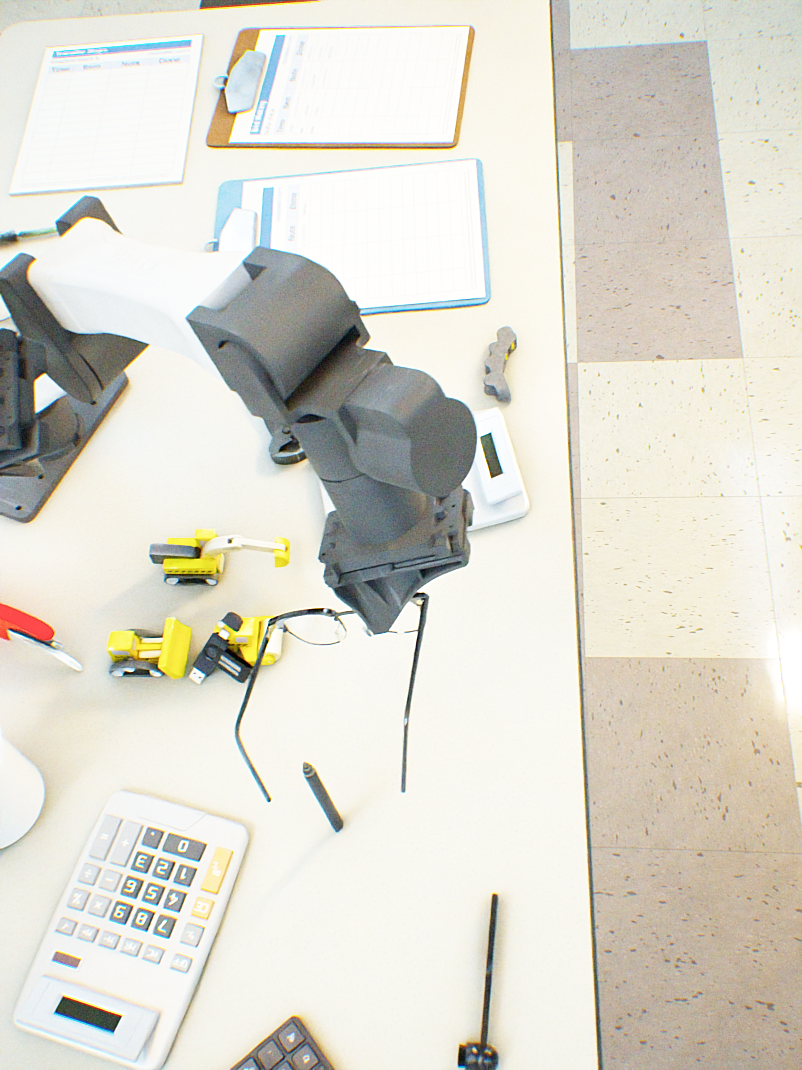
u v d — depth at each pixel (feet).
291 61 4.707
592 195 7.562
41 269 2.412
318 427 2.164
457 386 3.762
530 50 4.608
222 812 3.088
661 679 5.746
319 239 4.161
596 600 6.013
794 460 6.335
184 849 2.993
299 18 4.874
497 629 3.286
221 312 2.042
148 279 2.228
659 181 7.563
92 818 3.119
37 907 3.009
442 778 3.073
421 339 3.883
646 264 7.198
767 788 5.410
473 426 2.106
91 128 4.619
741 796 5.402
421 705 3.188
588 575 6.095
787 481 6.270
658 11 8.465
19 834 3.071
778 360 6.702
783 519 6.149
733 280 7.055
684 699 5.679
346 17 4.844
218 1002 2.838
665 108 7.920
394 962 2.842
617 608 5.976
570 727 3.110
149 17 4.985
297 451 3.692
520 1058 2.702
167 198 4.380
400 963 2.840
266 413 2.124
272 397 2.058
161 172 4.440
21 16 9.258
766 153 7.591
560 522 3.450
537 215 4.129
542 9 4.734
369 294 3.996
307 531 3.528
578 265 7.255
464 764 3.087
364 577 2.427
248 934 2.915
